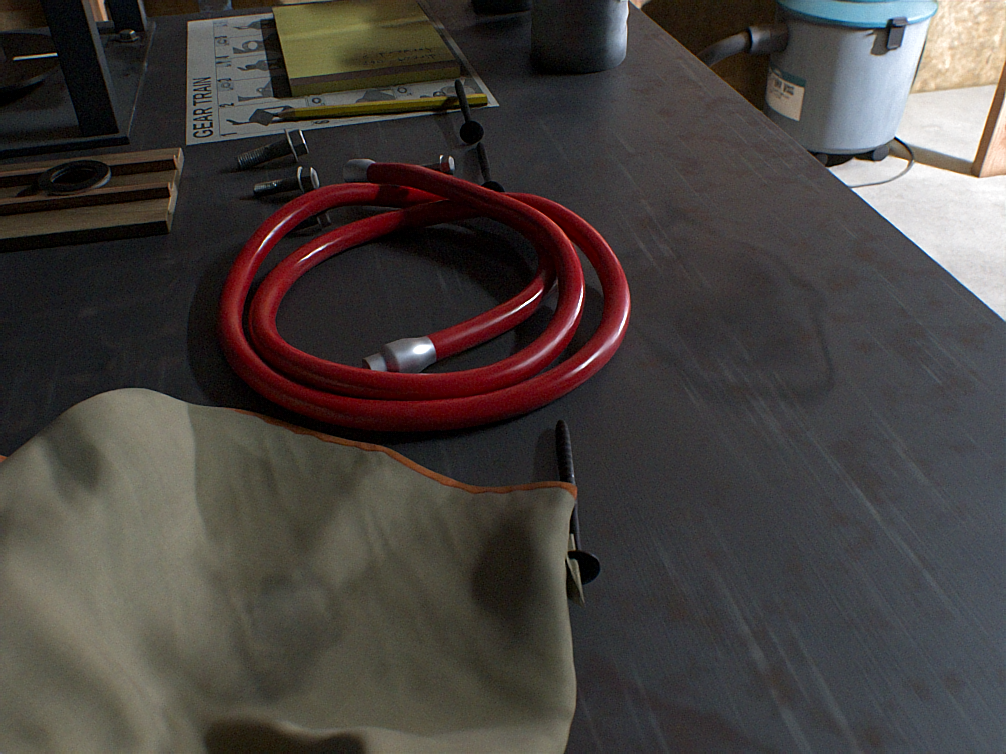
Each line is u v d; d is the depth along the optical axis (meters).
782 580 0.315
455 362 0.416
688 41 2.617
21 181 0.549
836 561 0.320
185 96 0.682
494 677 0.281
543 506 0.312
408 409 0.370
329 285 0.470
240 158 0.574
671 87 0.673
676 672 0.287
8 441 0.381
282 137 0.618
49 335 0.441
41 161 0.577
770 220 0.513
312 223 0.511
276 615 0.302
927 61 2.828
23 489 0.291
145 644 0.285
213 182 0.567
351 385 0.377
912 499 0.343
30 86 0.691
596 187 0.549
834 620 0.301
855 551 0.324
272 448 0.370
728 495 0.347
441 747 0.235
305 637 0.297
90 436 0.310
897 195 2.355
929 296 0.449
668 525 0.336
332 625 0.300
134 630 0.286
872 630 0.298
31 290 0.473
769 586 0.313
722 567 0.320
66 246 0.509
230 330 0.418
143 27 0.787
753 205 0.527
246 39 0.781
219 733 0.268
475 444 0.373
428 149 0.597
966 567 0.317
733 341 0.424
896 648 0.292
